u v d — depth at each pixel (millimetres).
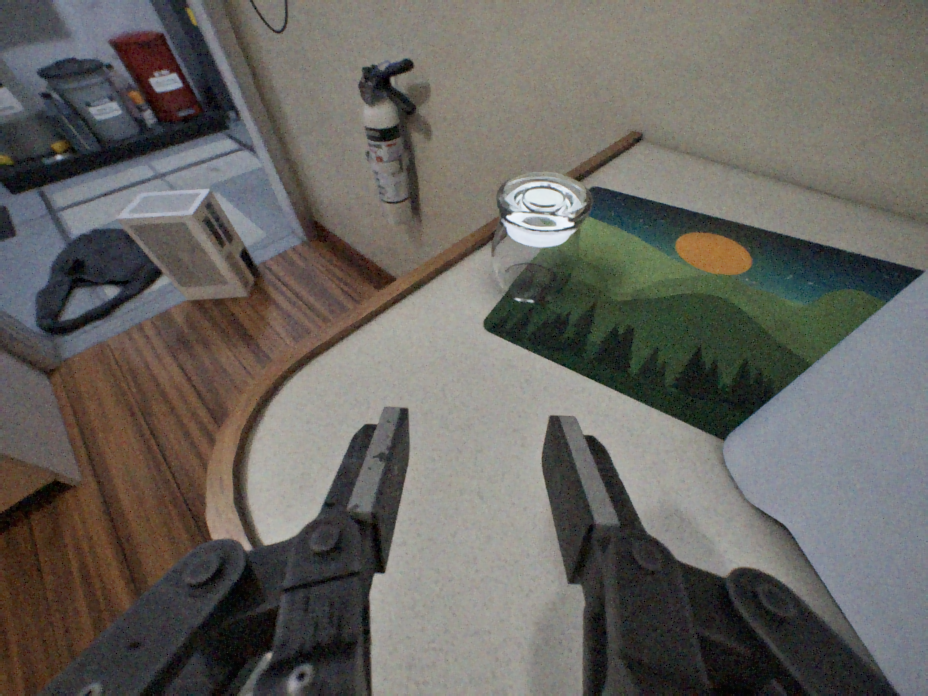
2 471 782
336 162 1132
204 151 2236
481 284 304
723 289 292
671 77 421
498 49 549
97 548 841
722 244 330
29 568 818
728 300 284
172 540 849
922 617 120
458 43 591
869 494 130
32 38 2034
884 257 315
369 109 726
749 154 412
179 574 57
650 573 60
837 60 329
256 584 61
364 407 232
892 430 120
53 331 1289
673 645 51
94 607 769
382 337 269
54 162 1982
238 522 182
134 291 1393
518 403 231
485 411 228
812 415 146
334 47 817
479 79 602
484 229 342
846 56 325
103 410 1077
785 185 397
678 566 62
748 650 55
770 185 397
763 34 352
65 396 1112
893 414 119
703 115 421
